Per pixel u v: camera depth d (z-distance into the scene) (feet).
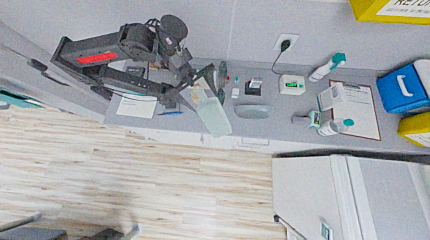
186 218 4.278
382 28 1.672
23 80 2.398
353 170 2.126
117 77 1.495
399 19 1.201
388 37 1.771
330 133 1.920
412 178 2.081
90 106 3.687
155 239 4.114
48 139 5.127
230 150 4.932
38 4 1.793
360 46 1.933
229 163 4.789
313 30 1.777
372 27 1.672
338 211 2.084
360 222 1.925
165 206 4.388
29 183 4.646
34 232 3.991
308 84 2.399
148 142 5.054
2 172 4.768
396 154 2.585
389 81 2.199
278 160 4.174
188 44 2.187
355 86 2.349
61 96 2.993
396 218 1.912
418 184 2.054
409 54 1.981
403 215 1.923
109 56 1.128
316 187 2.557
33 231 4.035
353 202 1.997
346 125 1.698
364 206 1.970
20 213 4.366
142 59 1.105
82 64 1.216
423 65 1.850
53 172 4.751
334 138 2.091
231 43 2.091
